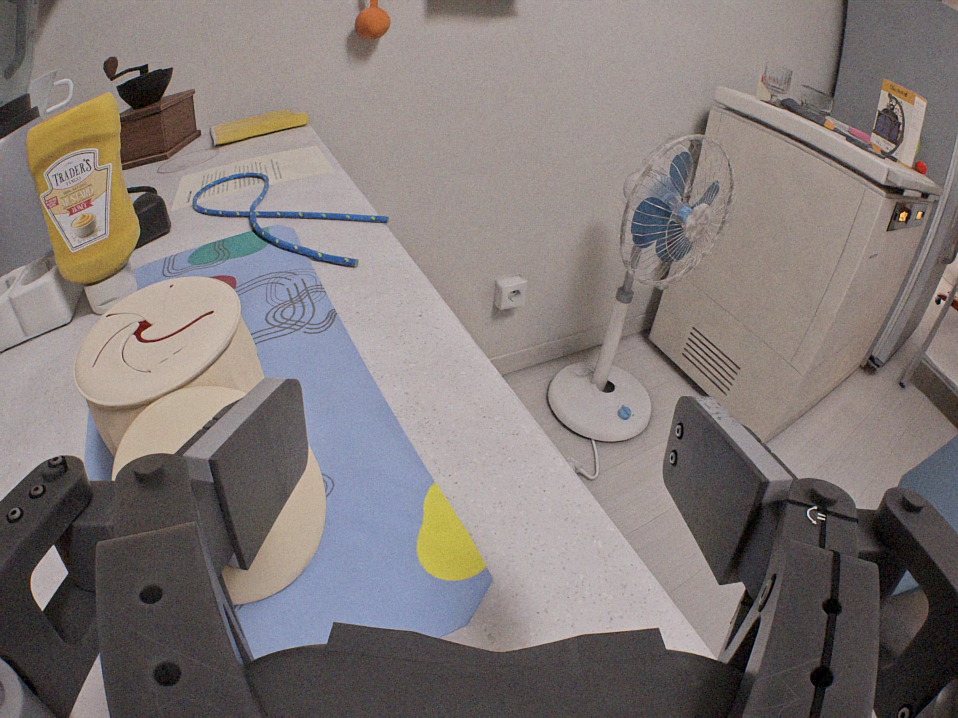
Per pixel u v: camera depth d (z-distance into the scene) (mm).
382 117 845
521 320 1400
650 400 1410
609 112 1070
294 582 142
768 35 1087
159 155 520
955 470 737
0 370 196
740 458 69
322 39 683
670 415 1409
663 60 1023
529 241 1227
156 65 549
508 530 168
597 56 948
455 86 867
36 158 157
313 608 136
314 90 744
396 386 221
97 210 208
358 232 339
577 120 1048
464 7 754
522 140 1023
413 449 191
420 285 288
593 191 1216
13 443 158
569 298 1439
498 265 1230
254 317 251
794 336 1081
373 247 322
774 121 930
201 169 475
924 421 1424
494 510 174
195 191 415
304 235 334
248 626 126
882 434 1365
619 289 1207
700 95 1151
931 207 1085
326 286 282
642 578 154
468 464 190
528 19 823
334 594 141
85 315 248
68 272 213
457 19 767
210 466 60
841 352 1223
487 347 1404
